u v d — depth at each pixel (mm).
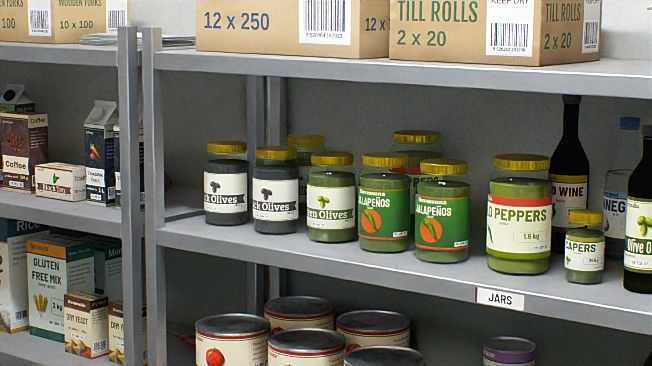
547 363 2403
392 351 2281
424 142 2328
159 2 2927
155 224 2391
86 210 2584
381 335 2415
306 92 2687
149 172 2380
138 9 2973
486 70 1894
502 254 2006
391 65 2001
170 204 2664
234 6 2287
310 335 2384
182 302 3009
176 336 2866
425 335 2574
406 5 2061
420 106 2509
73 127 3174
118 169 2571
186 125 2924
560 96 2313
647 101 2208
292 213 2332
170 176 2979
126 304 2469
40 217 2603
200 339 2413
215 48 2335
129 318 2469
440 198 2064
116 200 2586
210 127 2877
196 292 2975
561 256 2161
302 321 2528
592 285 1946
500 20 1955
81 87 3136
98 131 2604
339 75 2069
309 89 2681
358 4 2096
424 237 2089
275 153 2308
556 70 1843
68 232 3240
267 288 2831
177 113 2937
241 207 2410
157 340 2430
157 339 2430
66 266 2777
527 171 1980
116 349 2664
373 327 2444
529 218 1984
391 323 2475
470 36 1992
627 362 2298
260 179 2319
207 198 2415
